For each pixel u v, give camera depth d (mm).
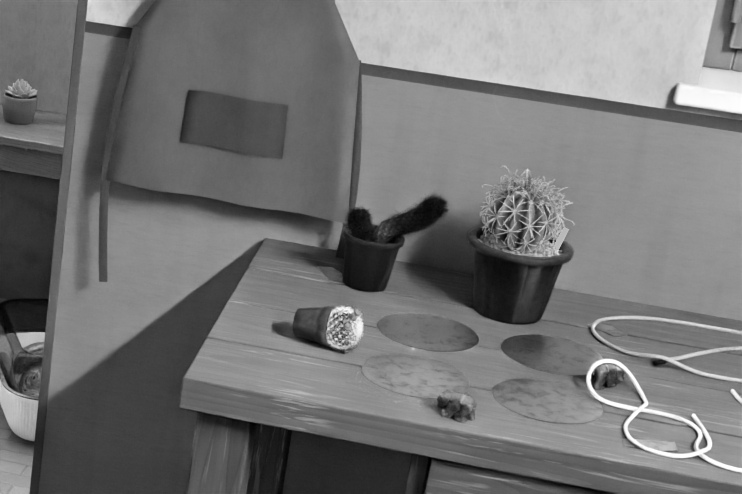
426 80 2846
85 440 3203
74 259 3098
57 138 4515
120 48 2958
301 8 2818
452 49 2820
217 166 2932
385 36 2841
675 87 2752
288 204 2923
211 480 2516
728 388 2577
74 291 3117
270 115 2874
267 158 2900
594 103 2790
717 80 2779
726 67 2844
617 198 2827
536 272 2688
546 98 2807
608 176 2820
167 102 2912
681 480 2312
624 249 2850
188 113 2911
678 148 2779
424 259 2939
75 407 3187
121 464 3199
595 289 2882
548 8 2763
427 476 2541
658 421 2452
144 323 3102
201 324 3075
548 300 2836
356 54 2813
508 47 2797
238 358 2522
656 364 2623
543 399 2481
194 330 3082
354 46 2858
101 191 3000
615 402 2496
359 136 2858
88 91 2995
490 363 2583
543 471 2356
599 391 2526
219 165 2930
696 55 2729
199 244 3030
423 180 2898
